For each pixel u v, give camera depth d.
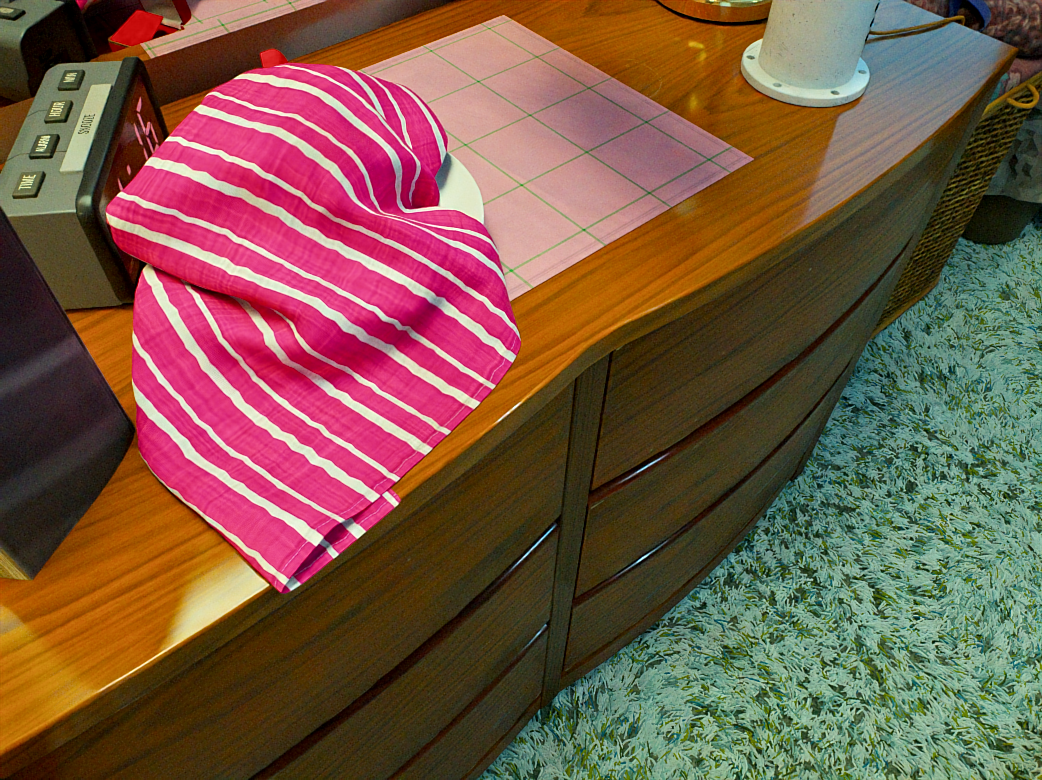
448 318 0.556
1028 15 1.220
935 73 0.830
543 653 0.999
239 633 0.460
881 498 1.467
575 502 0.762
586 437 0.687
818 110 0.780
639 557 1.008
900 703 1.234
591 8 0.903
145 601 0.445
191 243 0.520
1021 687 1.255
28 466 0.428
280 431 0.517
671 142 0.737
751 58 0.826
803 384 0.995
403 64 0.814
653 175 0.704
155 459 0.485
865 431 1.566
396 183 0.556
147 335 0.513
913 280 1.675
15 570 0.443
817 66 0.767
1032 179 1.738
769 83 0.790
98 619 0.438
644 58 0.836
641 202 0.680
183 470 0.484
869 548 1.402
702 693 1.240
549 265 0.627
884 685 1.253
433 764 0.906
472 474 0.559
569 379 0.580
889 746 1.200
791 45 0.763
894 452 1.544
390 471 0.501
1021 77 1.266
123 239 0.518
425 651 0.692
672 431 0.788
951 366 1.680
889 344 1.718
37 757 0.414
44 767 0.434
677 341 0.669
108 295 0.575
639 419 0.726
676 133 0.747
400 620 0.613
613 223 0.661
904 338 1.738
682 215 0.672
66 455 0.453
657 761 1.179
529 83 0.797
